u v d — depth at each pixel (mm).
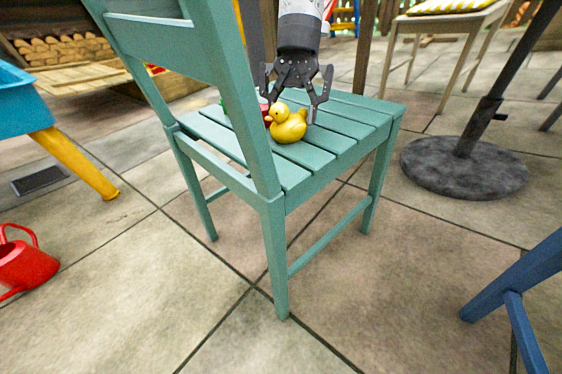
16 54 2528
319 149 419
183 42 243
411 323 604
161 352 611
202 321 656
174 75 1975
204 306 687
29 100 795
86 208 1071
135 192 1126
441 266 708
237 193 438
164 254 839
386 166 614
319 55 2726
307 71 403
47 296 766
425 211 870
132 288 753
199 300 702
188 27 221
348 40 3151
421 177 950
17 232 997
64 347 650
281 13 372
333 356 567
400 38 2902
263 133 263
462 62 1209
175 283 751
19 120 799
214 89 2174
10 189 1234
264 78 424
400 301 645
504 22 2464
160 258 828
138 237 911
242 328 632
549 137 1124
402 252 755
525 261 427
